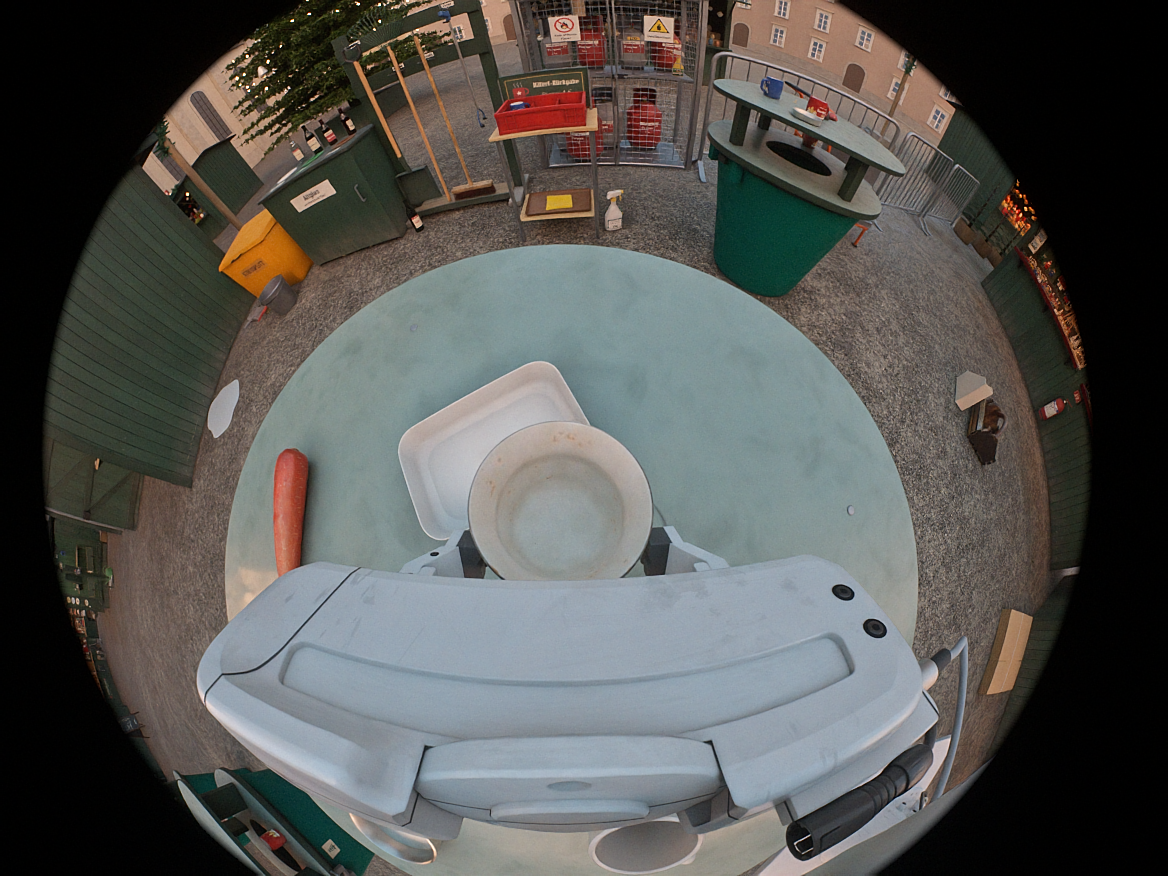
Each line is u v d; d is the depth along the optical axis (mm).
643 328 286
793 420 247
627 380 273
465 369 294
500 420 270
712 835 138
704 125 1415
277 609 62
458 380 291
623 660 63
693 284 296
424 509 241
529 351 291
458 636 69
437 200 1898
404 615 73
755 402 255
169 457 1339
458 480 260
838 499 222
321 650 57
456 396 286
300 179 1144
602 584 90
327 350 331
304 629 60
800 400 251
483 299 317
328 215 1517
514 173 1728
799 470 234
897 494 212
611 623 74
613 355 281
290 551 239
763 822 133
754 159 745
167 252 885
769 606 73
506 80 856
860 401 243
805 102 599
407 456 255
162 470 1256
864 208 654
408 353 309
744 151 766
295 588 74
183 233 972
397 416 289
